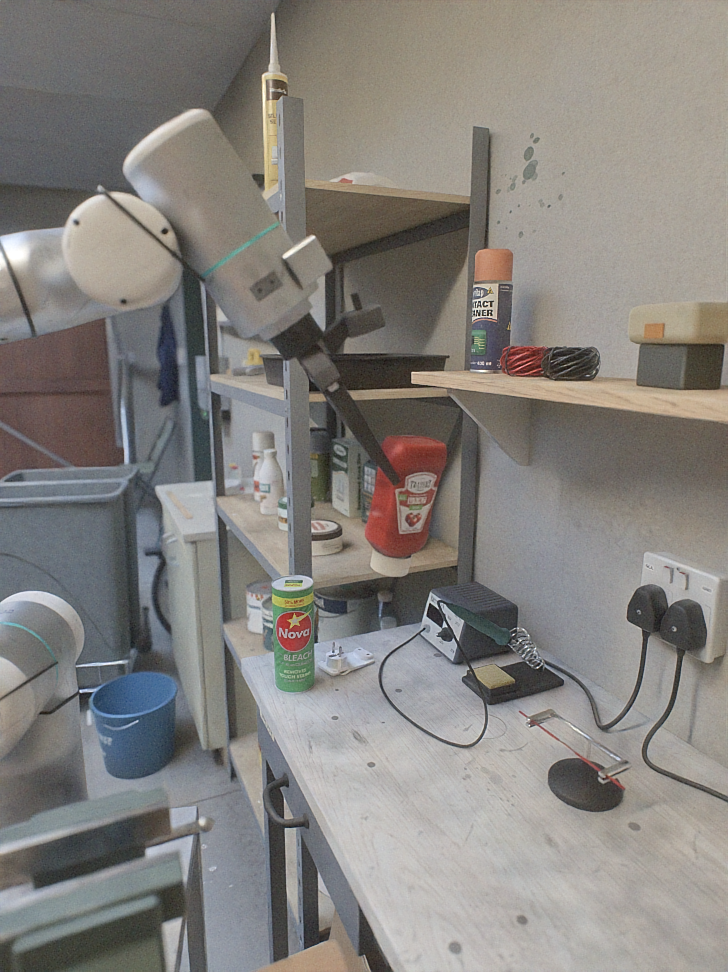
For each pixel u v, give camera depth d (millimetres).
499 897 647
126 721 2025
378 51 1570
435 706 985
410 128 1463
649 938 602
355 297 660
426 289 1462
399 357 1255
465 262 1310
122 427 5181
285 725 936
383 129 1582
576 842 718
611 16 920
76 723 774
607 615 1033
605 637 1042
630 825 743
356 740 901
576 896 648
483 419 1103
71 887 433
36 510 2239
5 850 464
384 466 702
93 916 415
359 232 1511
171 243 580
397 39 1481
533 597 1204
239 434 3327
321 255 608
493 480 1289
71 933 404
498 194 1192
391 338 1644
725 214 789
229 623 1965
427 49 1369
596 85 956
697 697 890
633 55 891
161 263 580
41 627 727
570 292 1044
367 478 1575
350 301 1863
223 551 1946
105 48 2524
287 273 611
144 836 506
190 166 561
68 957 406
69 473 2737
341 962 538
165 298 679
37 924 406
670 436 892
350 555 1375
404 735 913
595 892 653
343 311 1917
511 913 629
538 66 1065
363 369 1237
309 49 1977
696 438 854
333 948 550
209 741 2113
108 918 414
